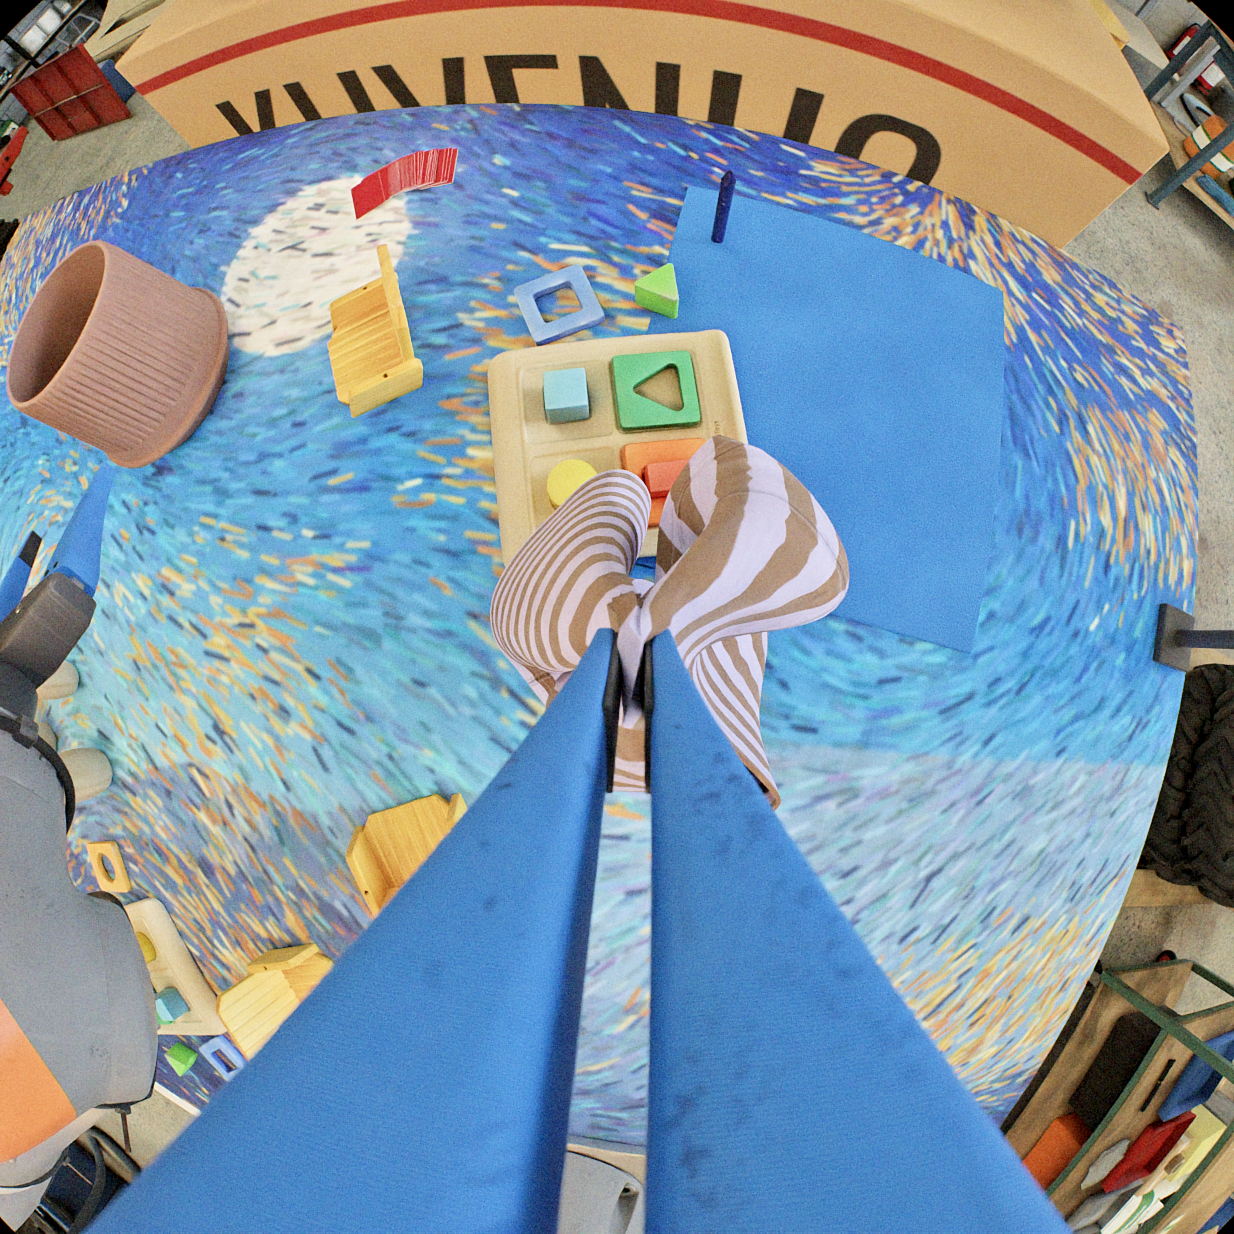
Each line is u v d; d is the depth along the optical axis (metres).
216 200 0.435
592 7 0.317
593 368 0.402
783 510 0.156
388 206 0.425
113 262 0.263
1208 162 0.856
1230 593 1.178
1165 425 0.395
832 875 0.413
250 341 0.431
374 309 0.417
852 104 0.378
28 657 0.181
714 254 0.411
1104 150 0.276
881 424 0.407
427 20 0.331
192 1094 0.444
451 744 0.424
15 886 0.115
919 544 0.406
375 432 0.426
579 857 0.050
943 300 0.403
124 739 0.439
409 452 0.424
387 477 0.425
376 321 0.418
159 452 0.404
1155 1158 0.680
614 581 0.133
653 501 0.393
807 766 0.413
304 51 0.350
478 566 0.422
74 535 0.210
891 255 0.405
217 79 0.359
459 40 0.365
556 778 0.059
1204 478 1.182
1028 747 0.405
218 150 0.436
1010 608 0.406
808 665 0.413
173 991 0.416
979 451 0.403
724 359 0.390
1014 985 0.405
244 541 0.431
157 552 0.436
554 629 0.171
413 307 0.424
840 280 0.407
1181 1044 0.707
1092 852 0.401
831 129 0.423
